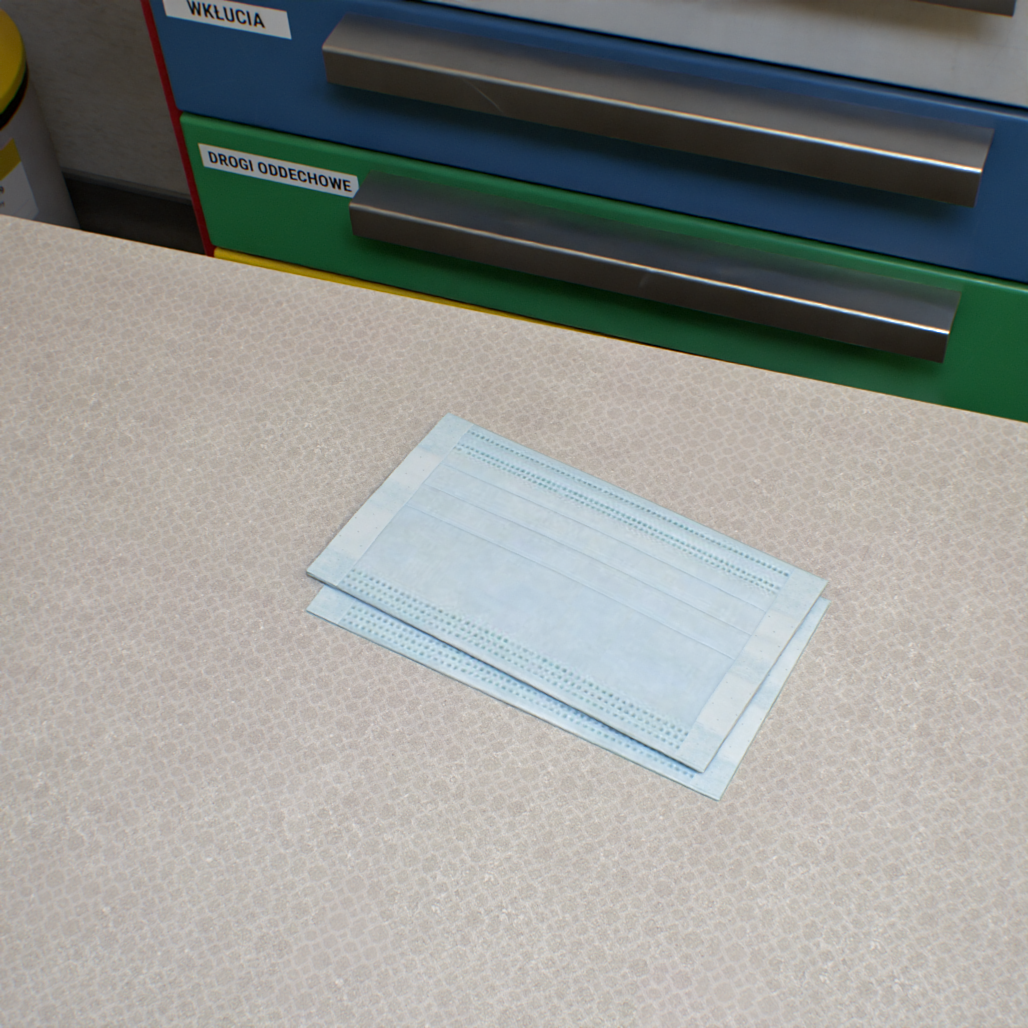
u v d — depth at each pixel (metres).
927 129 0.844
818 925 0.550
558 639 0.616
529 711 0.604
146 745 0.605
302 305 0.748
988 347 0.949
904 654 0.615
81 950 0.556
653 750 0.592
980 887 0.555
